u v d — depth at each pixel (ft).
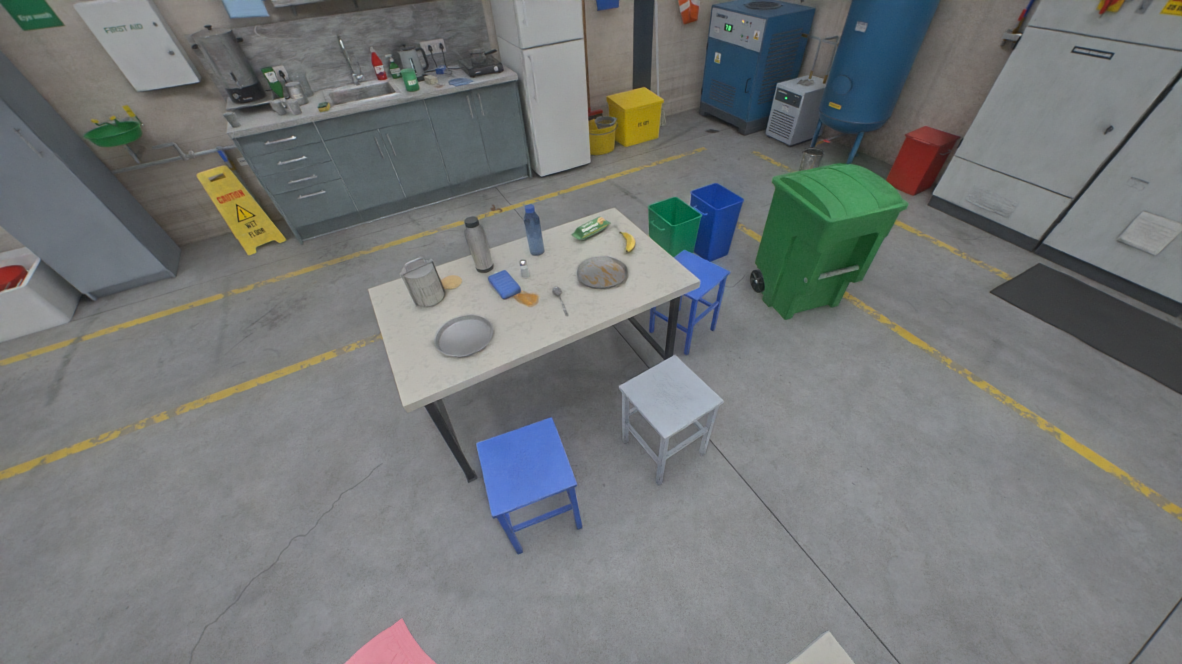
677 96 16.655
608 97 14.766
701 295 7.431
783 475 6.743
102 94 9.500
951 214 11.444
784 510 6.374
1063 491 6.407
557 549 6.124
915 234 10.970
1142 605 5.404
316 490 6.871
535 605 5.660
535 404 7.842
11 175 8.464
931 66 11.676
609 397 7.885
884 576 5.734
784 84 13.967
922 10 10.245
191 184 11.198
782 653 5.213
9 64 8.419
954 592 5.578
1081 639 5.194
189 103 10.251
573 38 11.527
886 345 8.481
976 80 10.973
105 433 7.769
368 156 11.177
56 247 9.434
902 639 5.261
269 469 7.156
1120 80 8.068
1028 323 8.735
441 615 5.623
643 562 5.965
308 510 6.653
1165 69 7.588
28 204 8.822
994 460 6.778
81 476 7.201
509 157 13.032
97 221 9.496
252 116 10.101
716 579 5.786
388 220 12.427
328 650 5.410
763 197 12.499
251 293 10.369
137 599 5.891
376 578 5.956
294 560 6.159
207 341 9.296
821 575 5.771
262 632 5.570
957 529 6.101
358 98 11.455
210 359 8.927
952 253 10.383
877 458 6.876
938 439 7.061
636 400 5.987
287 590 5.896
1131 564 5.719
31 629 5.694
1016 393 7.608
